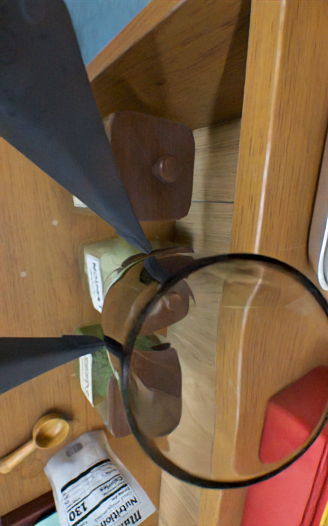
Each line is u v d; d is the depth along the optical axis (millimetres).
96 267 372
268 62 125
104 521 397
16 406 437
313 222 159
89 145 70
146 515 398
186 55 223
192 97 317
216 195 441
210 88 288
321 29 133
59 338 114
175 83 280
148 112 379
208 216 461
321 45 136
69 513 407
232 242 156
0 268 378
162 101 334
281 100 128
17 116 51
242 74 252
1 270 380
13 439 447
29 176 372
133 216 109
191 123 425
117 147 272
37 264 406
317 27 131
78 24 856
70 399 493
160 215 320
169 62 236
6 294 391
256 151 136
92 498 421
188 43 205
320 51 136
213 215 452
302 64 130
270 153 132
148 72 257
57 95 55
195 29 187
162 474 699
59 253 421
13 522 455
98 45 755
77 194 85
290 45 123
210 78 264
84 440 515
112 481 442
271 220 145
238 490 204
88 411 522
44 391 460
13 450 451
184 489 620
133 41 207
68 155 65
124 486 436
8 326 402
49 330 441
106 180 83
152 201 309
